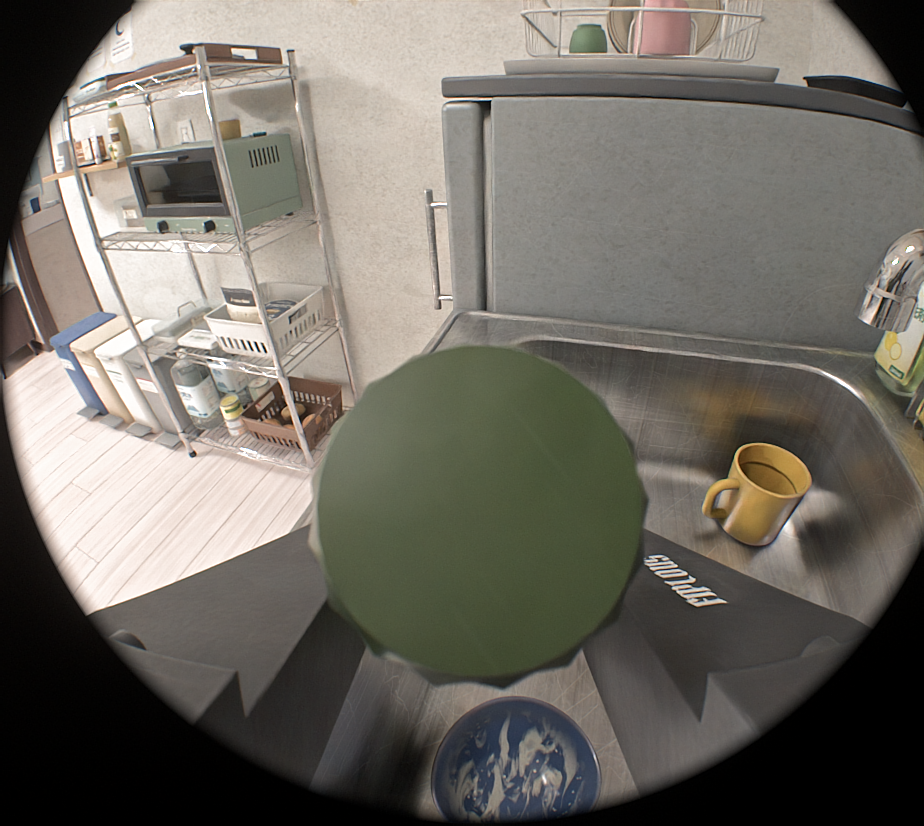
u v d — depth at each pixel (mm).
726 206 442
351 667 76
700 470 528
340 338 1378
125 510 1246
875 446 351
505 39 891
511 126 460
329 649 65
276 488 1358
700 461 526
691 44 549
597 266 514
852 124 366
